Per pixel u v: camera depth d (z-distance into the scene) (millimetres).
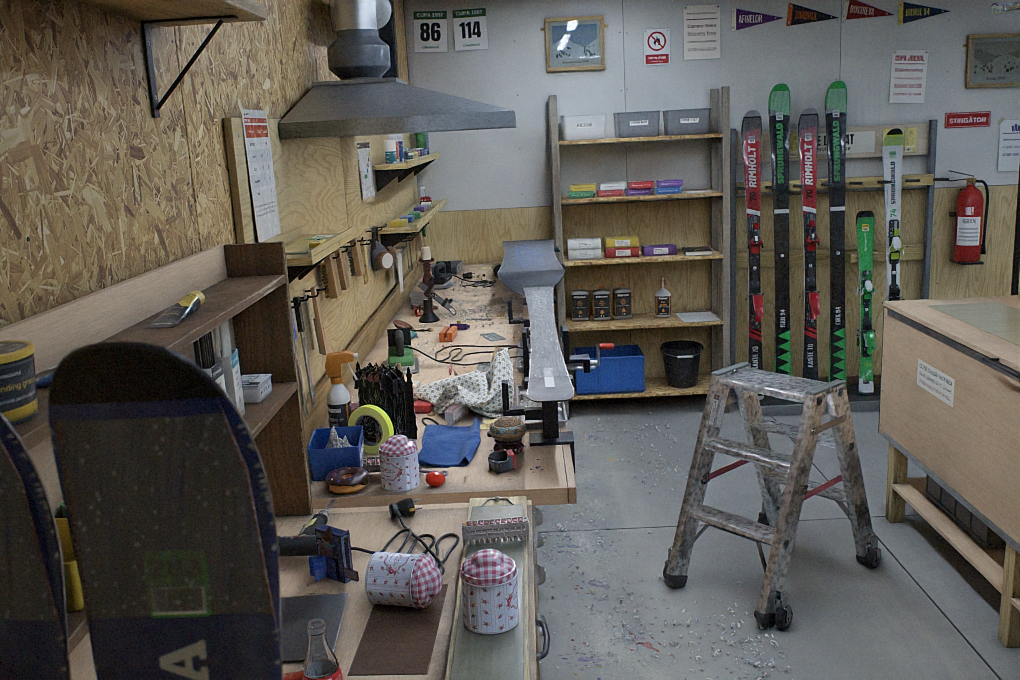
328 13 3118
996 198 5445
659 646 3009
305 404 2267
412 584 1493
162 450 507
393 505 1896
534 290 3480
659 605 3267
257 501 524
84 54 1337
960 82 5296
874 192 5445
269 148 2228
